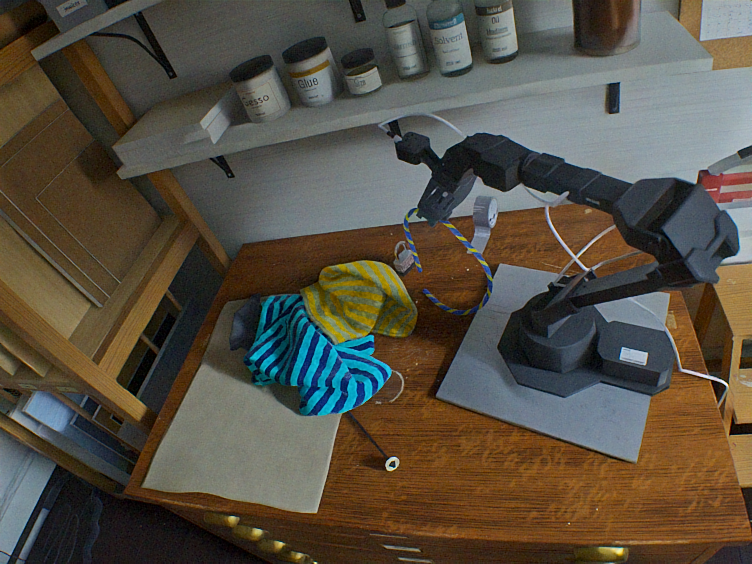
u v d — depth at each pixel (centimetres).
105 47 100.1
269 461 84.5
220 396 99.1
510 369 81.6
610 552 63.2
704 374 71.3
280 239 134.1
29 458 199.3
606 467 66.7
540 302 73.7
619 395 72.9
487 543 72.1
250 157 118.2
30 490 197.2
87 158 110.8
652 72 65.1
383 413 85.0
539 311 71.2
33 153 97.4
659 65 64.1
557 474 68.3
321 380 85.8
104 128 117.9
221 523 85.2
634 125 94.8
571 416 73.1
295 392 94.1
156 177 118.6
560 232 103.7
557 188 55.4
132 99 110.0
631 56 67.7
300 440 85.9
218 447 89.8
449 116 101.3
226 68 100.6
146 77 104.8
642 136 96.2
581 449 69.8
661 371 68.0
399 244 104.3
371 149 110.9
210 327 116.2
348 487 76.8
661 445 66.2
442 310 98.1
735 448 116.9
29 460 199.0
